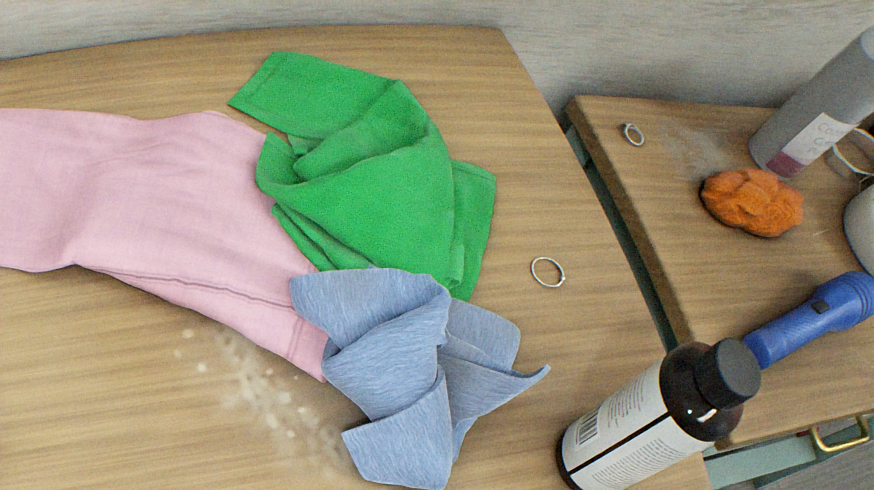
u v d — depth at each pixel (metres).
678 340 0.494
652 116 0.544
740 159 0.536
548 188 0.437
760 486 1.218
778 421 0.456
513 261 0.418
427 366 0.354
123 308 0.403
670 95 0.576
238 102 0.449
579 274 0.417
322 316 0.371
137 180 0.411
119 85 0.454
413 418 0.348
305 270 0.397
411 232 0.400
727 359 0.250
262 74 0.456
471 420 0.375
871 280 0.449
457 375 0.366
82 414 0.385
